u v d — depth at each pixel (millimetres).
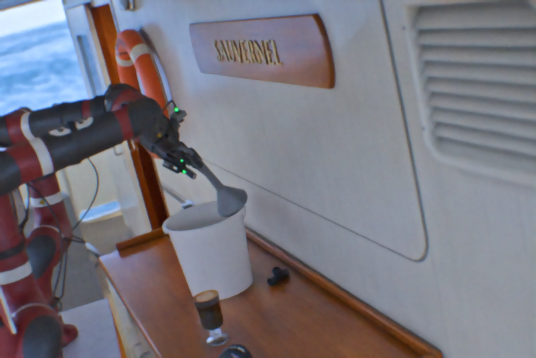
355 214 2012
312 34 1875
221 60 2611
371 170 1844
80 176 7112
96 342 2445
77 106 2279
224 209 2239
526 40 1144
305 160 2223
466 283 1600
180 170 2277
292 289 2431
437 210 1622
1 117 2347
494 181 1395
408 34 1429
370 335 2023
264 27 2153
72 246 3589
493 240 1457
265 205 2731
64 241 2504
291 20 1965
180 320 2397
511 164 1271
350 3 1681
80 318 2671
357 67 1746
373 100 1724
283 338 2123
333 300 2284
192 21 2845
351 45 1739
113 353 2339
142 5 3536
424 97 1458
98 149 1795
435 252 1685
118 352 2338
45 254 2406
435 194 1609
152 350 2301
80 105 2278
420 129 1585
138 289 2738
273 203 2640
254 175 2721
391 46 1589
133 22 3828
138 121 1835
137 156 5268
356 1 1653
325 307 2251
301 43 1952
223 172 3116
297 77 2045
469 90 1323
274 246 2743
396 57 1584
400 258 1857
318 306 2268
